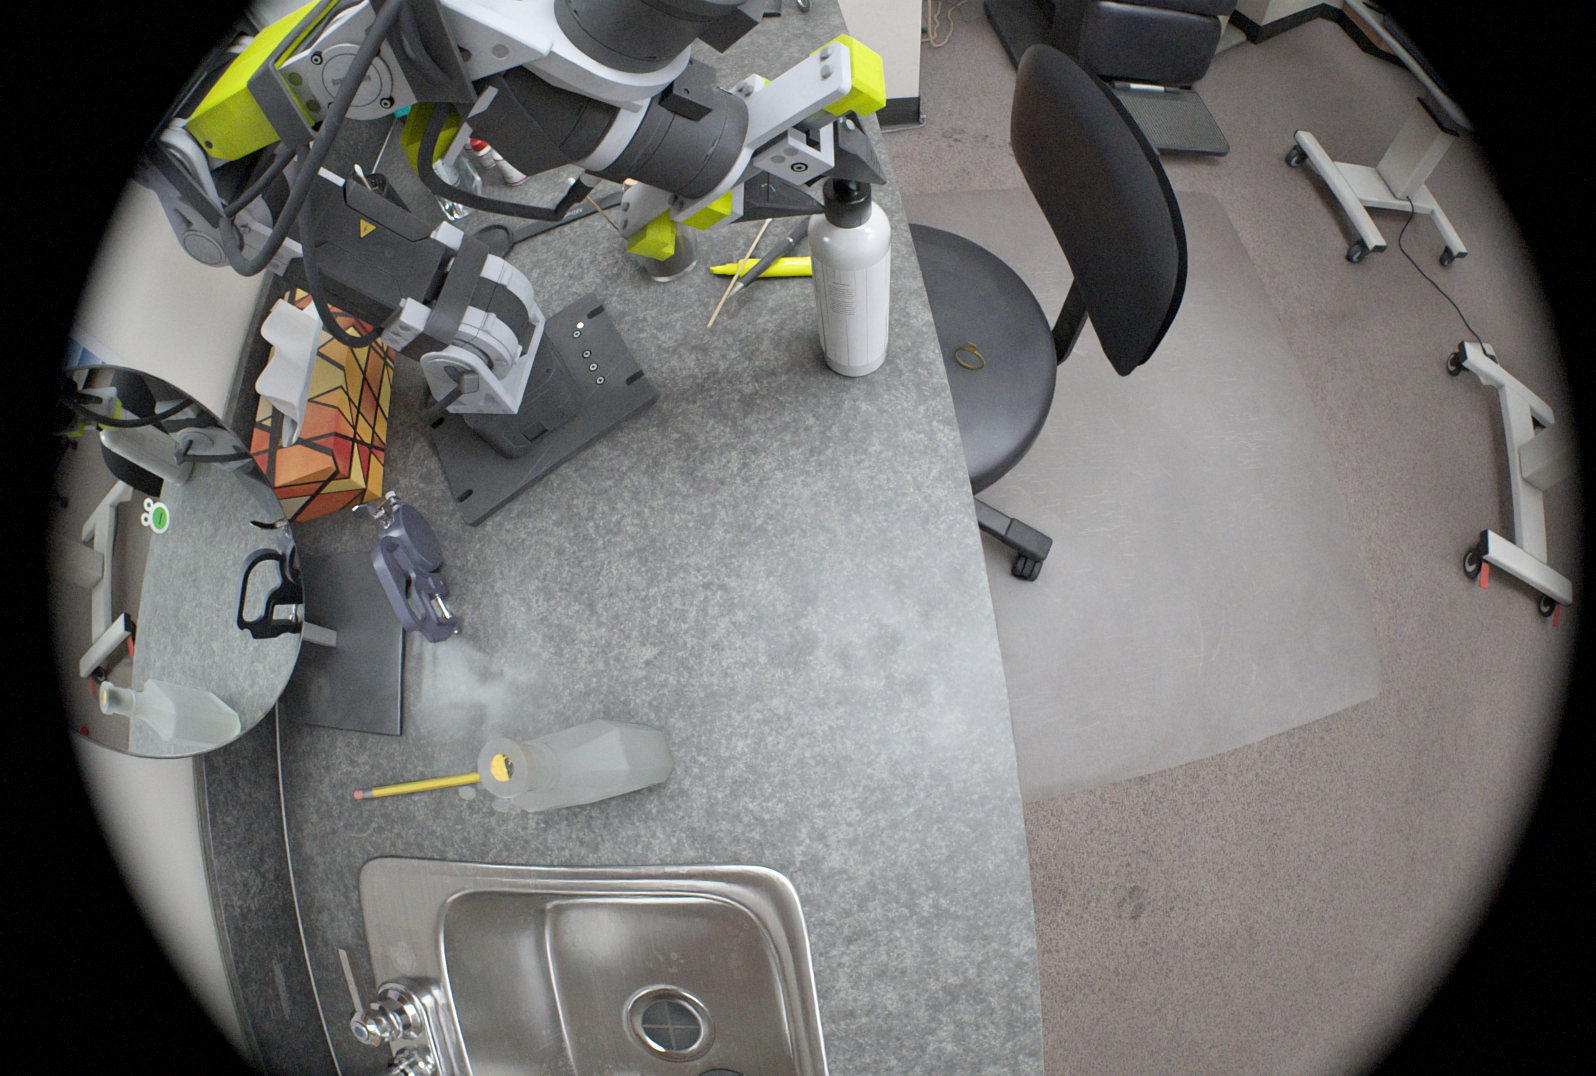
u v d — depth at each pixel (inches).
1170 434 52.13
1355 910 38.73
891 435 19.63
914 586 18.37
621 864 16.72
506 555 19.45
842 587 18.50
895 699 17.56
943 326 31.85
